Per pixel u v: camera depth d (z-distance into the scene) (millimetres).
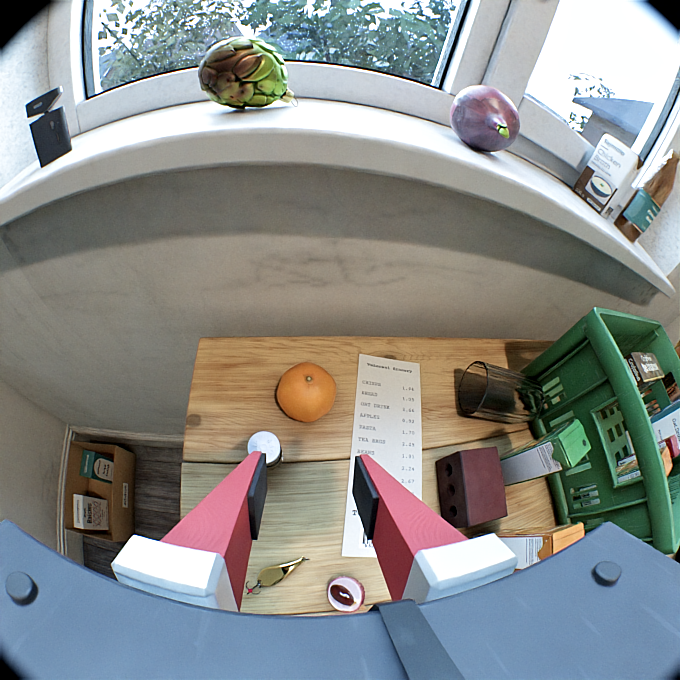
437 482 265
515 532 185
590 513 197
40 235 147
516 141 284
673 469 226
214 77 112
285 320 354
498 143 180
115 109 165
